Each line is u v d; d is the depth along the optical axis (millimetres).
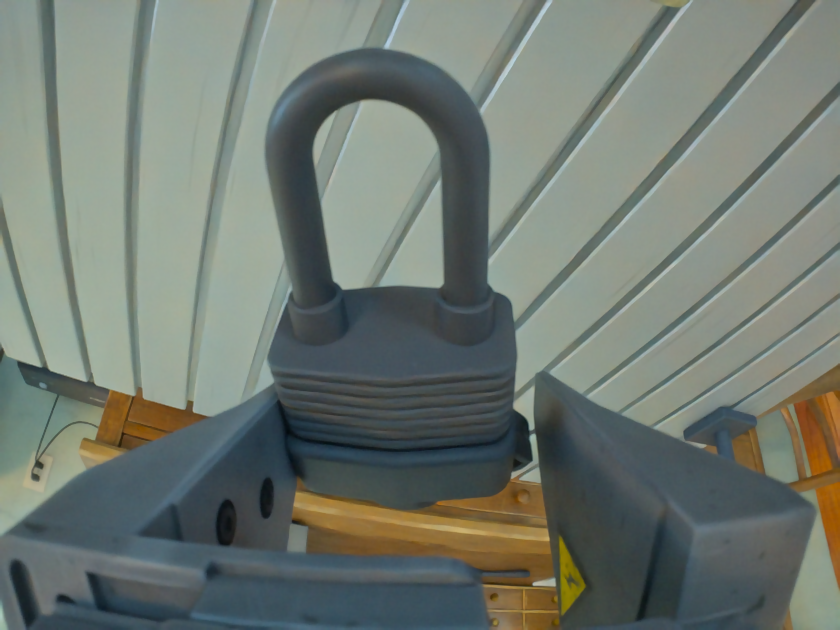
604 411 103
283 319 112
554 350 429
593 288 367
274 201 89
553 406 117
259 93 257
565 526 106
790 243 319
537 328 406
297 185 86
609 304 380
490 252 353
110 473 72
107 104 257
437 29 229
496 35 230
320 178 316
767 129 253
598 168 287
